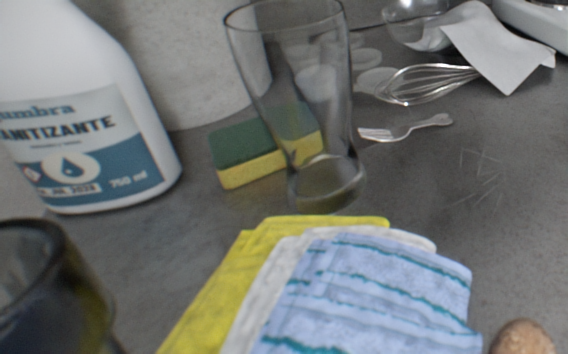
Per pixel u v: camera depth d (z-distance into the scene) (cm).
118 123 29.9
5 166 52.0
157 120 33.4
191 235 30.5
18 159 28.8
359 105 48.2
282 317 19.6
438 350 20.7
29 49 25.9
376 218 31.4
